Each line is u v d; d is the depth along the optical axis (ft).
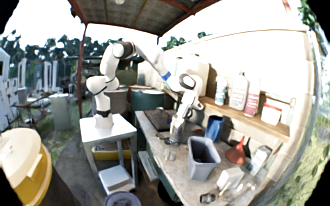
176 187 1.176
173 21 5.900
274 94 1.322
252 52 1.817
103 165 4.128
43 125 5.069
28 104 2.811
